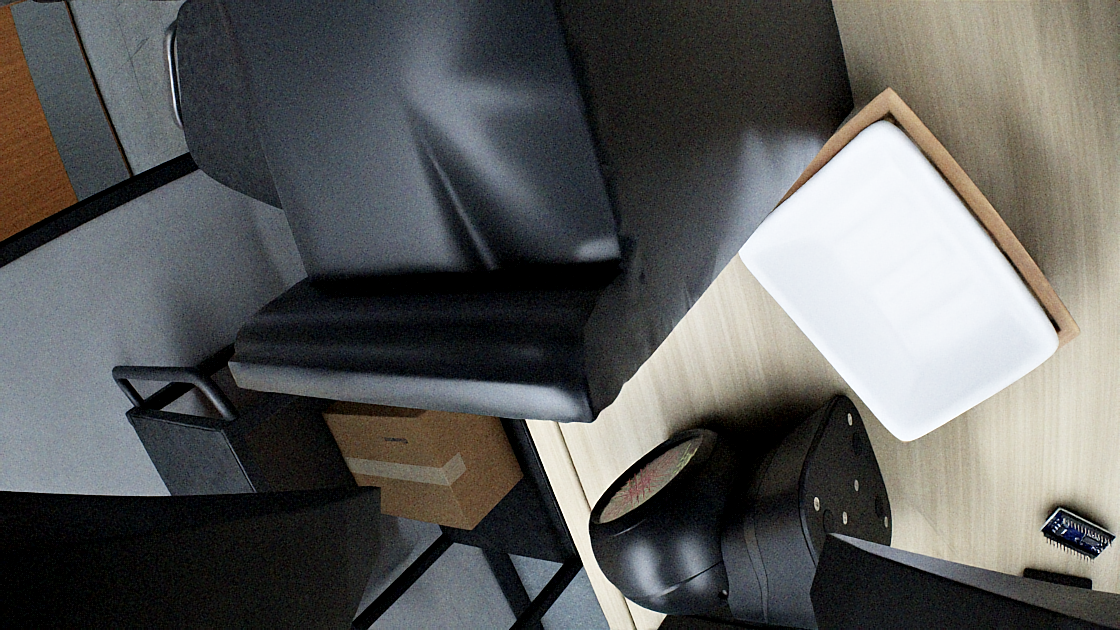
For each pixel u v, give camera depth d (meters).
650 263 0.136
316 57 0.143
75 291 1.281
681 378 0.406
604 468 0.471
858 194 0.285
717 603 0.348
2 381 1.135
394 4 0.127
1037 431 0.305
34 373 1.195
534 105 0.123
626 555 0.346
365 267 0.164
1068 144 0.246
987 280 0.269
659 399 0.421
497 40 0.121
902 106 0.248
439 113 0.134
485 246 0.143
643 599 0.351
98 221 1.327
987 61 0.251
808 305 0.296
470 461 1.542
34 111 2.231
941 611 0.063
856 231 0.291
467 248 0.146
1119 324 0.262
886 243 0.289
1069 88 0.236
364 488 0.093
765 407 0.385
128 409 1.365
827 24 0.263
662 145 0.141
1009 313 0.266
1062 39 0.229
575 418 0.121
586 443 0.469
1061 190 0.256
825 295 0.300
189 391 1.489
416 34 0.128
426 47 0.128
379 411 1.536
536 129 0.125
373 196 0.152
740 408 0.394
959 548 0.355
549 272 0.136
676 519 0.335
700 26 0.159
